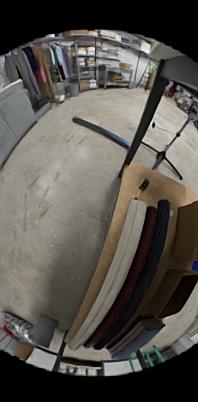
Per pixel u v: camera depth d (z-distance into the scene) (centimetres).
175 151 95.8
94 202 78.9
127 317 31.3
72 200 79.4
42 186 82.9
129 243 43.0
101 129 94.6
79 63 62.7
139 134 38.0
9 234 71.6
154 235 48.0
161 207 49.9
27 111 78.6
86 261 67.7
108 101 129.5
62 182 83.4
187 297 25.6
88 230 73.7
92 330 27.0
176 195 59.3
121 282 38.0
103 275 47.8
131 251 41.8
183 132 113.6
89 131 100.2
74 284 62.3
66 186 82.5
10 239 70.4
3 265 62.5
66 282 62.7
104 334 28.8
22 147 98.3
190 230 39.1
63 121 108.6
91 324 29.1
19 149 97.8
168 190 60.2
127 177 62.3
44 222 75.1
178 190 60.3
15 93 40.7
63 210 77.5
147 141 97.3
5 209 77.7
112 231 54.2
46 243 70.9
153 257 42.5
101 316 31.4
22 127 88.7
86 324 29.8
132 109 121.5
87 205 78.3
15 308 46.1
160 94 14.9
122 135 98.6
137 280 40.6
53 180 84.1
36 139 100.4
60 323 46.8
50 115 117.2
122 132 100.2
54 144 95.8
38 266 65.5
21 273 62.3
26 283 59.8
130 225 45.6
